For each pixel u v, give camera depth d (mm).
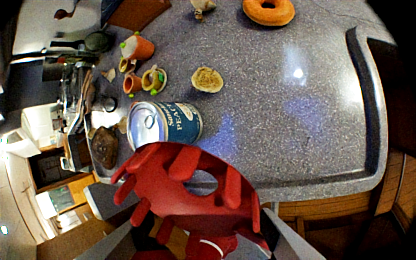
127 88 360
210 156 64
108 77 430
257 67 212
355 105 123
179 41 274
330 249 491
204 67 241
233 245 516
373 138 105
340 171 165
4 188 476
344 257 342
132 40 252
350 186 135
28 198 1286
